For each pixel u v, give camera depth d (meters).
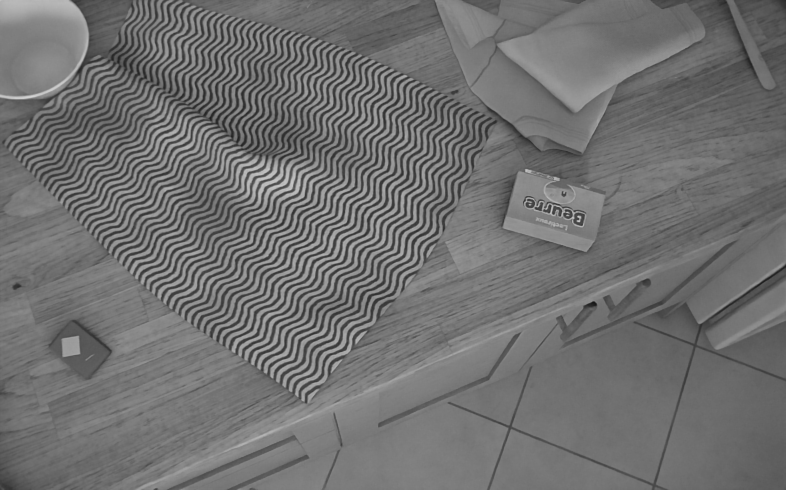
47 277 0.994
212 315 0.981
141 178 1.031
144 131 1.048
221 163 1.027
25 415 0.945
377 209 1.022
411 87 1.073
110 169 1.035
